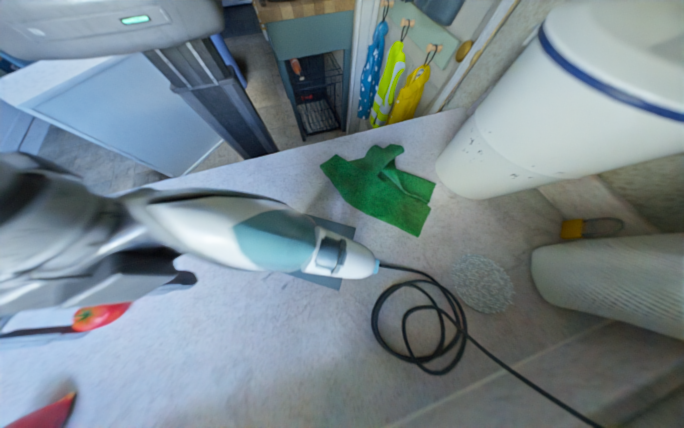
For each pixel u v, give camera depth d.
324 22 0.822
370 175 0.334
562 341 0.251
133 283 0.093
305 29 0.825
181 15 0.269
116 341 0.252
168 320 0.263
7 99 0.702
